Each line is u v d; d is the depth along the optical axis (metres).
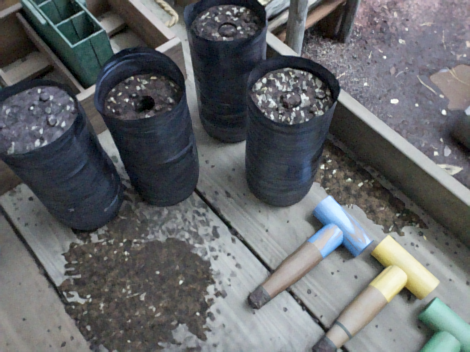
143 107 0.450
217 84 0.484
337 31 1.525
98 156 0.443
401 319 0.479
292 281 0.481
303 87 0.431
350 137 0.561
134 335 0.471
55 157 0.385
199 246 0.520
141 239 0.521
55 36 0.528
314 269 0.506
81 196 0.451
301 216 0.537
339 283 0.498
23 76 0.623
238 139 0.578
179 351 0.463
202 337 0.471
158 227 0.529
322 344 0.449
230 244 0.521
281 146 0.420
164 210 0.542
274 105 0.420
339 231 0.498
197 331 0.471
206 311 0.484
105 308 0.485
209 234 0.527
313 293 0.493
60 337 0.472
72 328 0.476
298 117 0.415
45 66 0.633
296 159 0.440
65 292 0.495
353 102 0.532
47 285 0.498
